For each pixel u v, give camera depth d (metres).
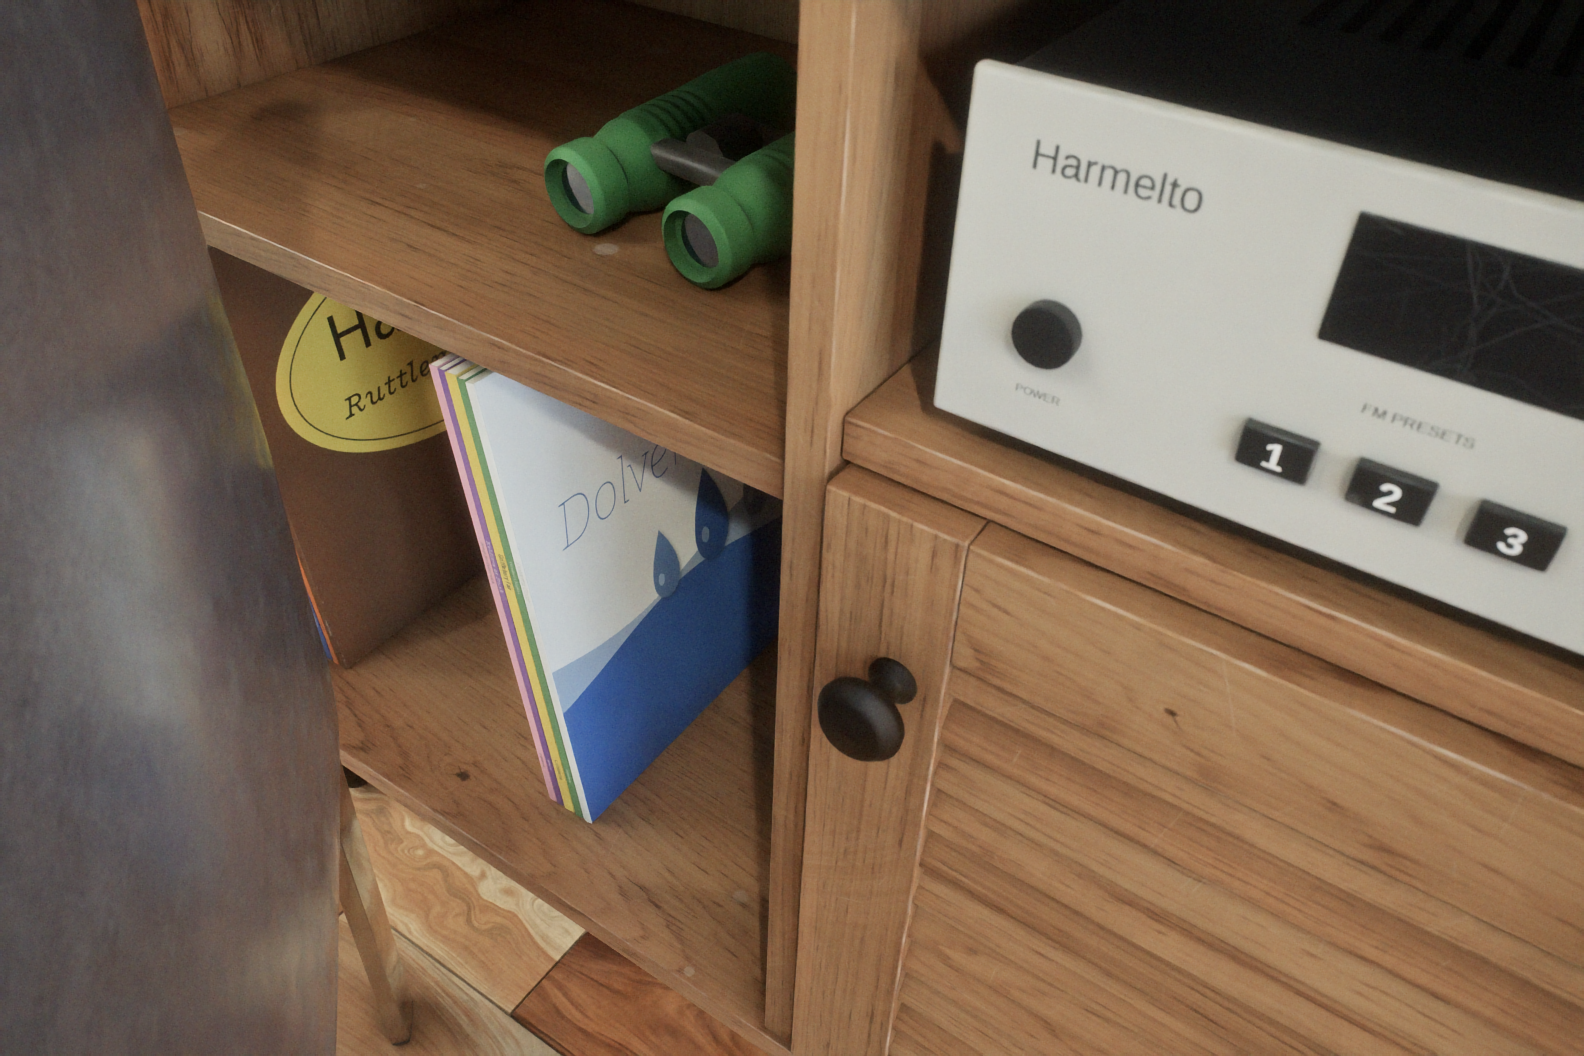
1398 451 0.309
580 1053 0.792
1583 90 0.334
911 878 0.500
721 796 0.779
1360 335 0.299
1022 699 0.418
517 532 0.639
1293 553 0.360
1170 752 0.384
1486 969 0.367
